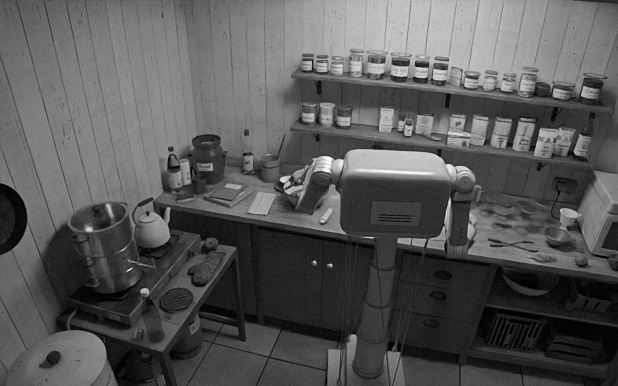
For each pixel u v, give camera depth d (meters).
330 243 2.344
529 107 2.259
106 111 1.997
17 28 1.448
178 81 2.580
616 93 2.096
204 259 2.272
